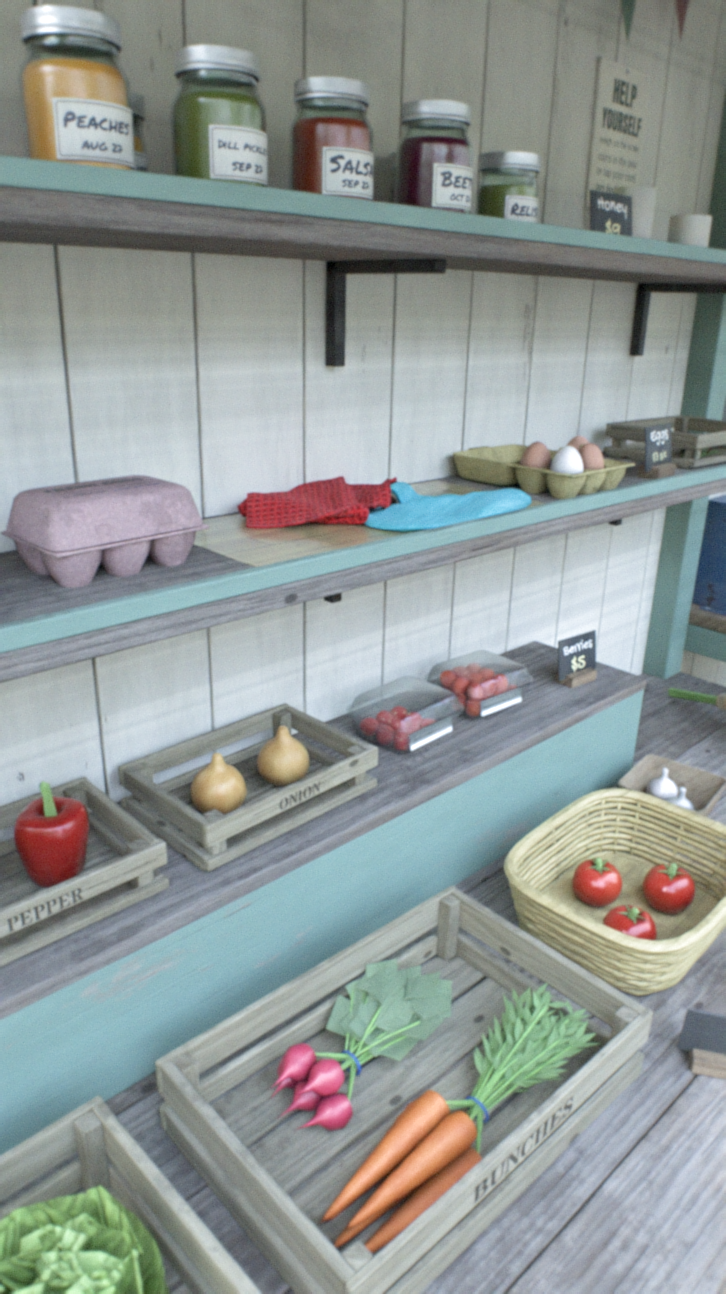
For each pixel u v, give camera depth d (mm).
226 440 989
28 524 737
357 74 968
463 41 1059
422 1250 657
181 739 1067
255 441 1017
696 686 1825
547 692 1341
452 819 1127
